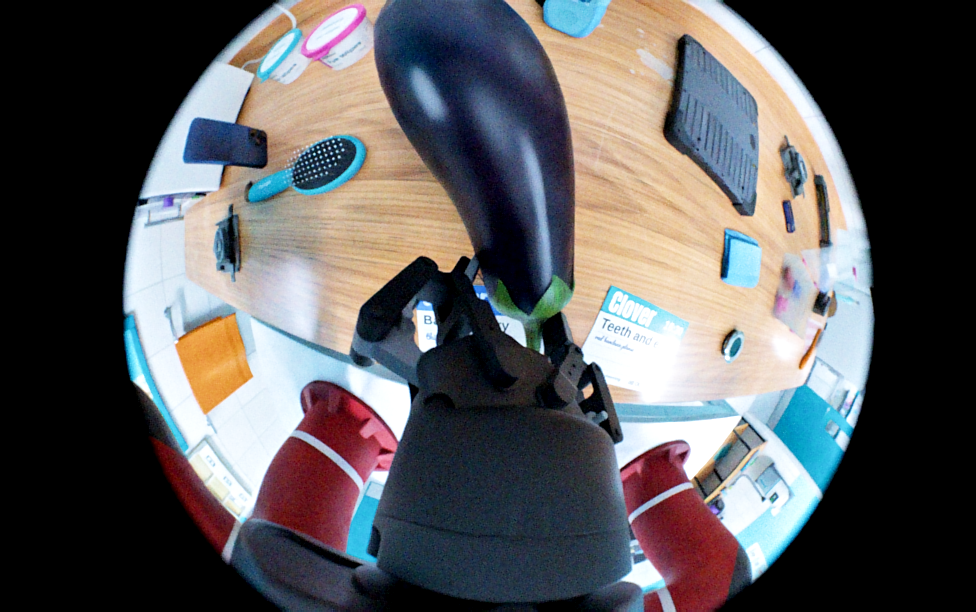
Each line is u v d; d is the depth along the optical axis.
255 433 0.529
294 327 0.229
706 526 0.122
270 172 0.168
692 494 0.198
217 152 0.073
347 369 0.263
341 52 0.101
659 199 0.175
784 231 0.157
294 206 0.184
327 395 0.269
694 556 0.088
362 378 0.265
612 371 0.226
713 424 0.287
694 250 0.186
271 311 0.224
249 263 0.205
